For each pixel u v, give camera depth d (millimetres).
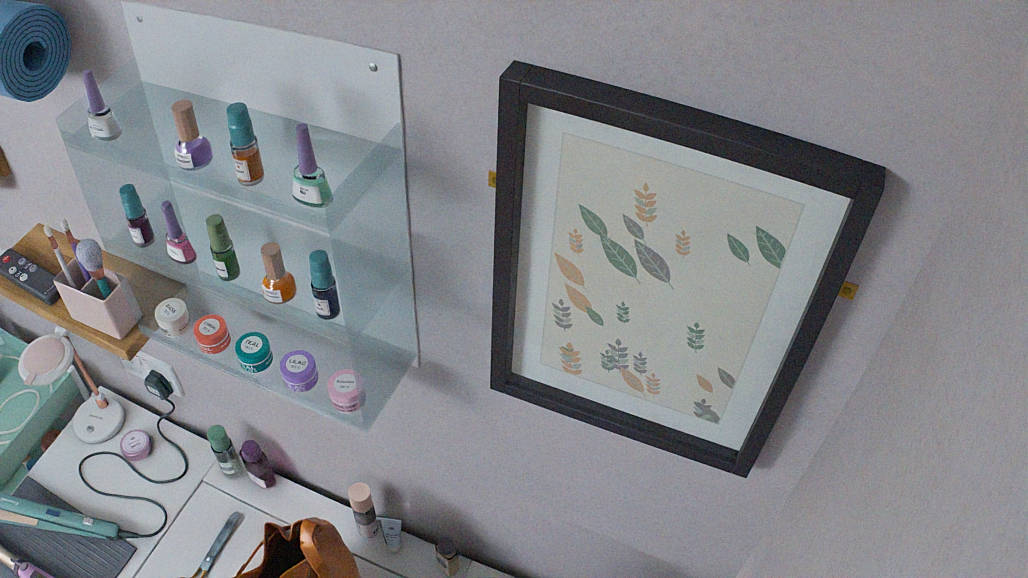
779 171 559
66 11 784
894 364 589
